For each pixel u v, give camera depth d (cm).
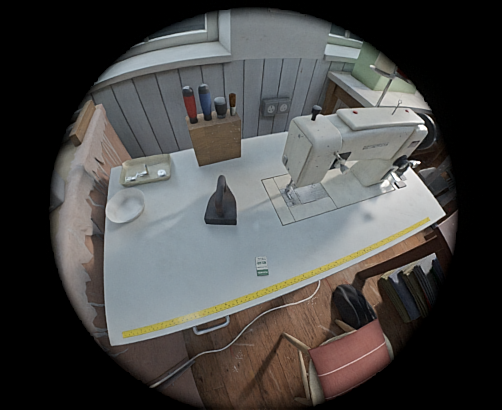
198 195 54.9
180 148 113.6
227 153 60.7
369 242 50.1
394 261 89.4
